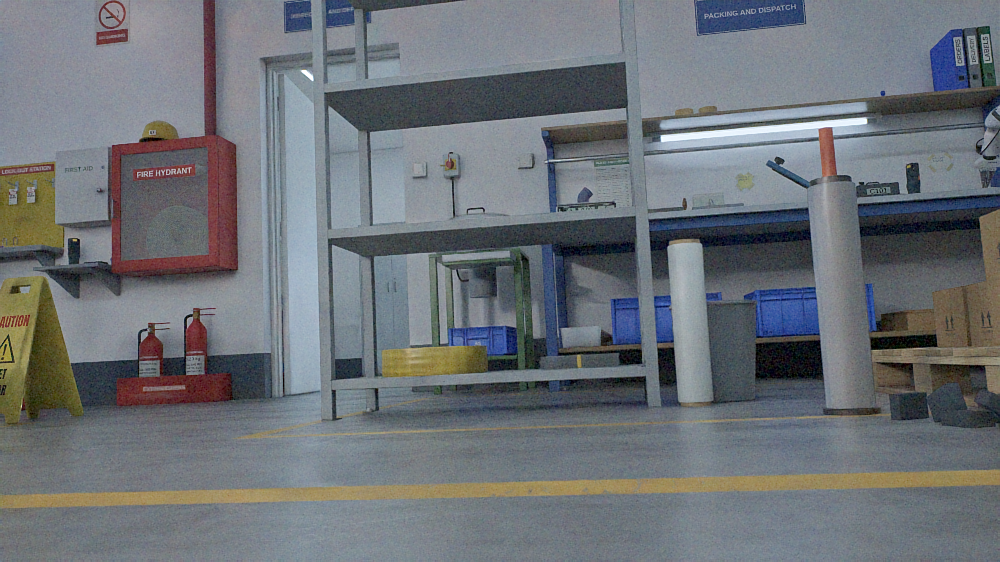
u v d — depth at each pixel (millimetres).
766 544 624
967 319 2182
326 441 1700
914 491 814
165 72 5025
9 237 5071
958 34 4029
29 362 3503
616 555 613
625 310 3891
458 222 2364
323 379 2381
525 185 4599
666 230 3696
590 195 3996
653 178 4490
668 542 646
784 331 3746
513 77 2415
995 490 798
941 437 1251
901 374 2438
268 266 4878
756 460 1095
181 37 5031
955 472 917
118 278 4918
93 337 4929
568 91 2567
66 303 4979
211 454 1542
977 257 4189
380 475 1128
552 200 4516
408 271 4658
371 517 816
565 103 2686
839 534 645
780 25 4459
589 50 4616
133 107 5037
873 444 1206
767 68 4450
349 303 9607
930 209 3515
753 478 944
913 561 556
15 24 5228
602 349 3741
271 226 4918
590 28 4628
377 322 9054
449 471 1135
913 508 732
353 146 9537
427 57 4765
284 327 4960
